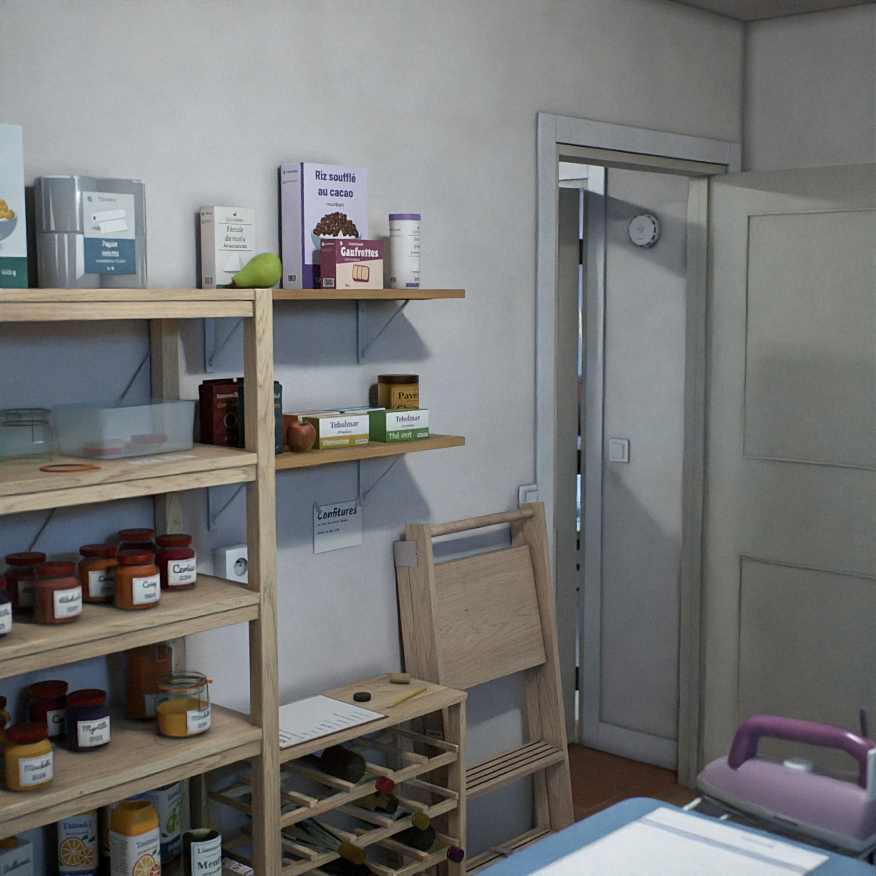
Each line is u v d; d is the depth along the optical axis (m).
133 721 2.566
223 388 2.688
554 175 3.570
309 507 3.017
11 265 2.320
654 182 4.534
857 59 4.023
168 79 2.653
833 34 4.067
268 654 2.515
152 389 2.664
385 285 3.145
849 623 3.984
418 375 3.074
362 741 3.104
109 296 2.206
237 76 2.779
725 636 4.290
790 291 4.030
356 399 3.102
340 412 2.950
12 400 2.451
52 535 2.533
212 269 2.693
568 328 4.742
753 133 4.273
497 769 3.342
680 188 4.468
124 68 2.576
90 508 2.591
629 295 4.639
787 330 4.048
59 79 2.475
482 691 3.522
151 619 2.316
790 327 4.040
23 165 2.433
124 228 2.444
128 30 2.577
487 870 1.686
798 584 4.092
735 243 4.148
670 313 4.535
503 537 3.540
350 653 3.147
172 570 2.490
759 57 4.237
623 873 1.671
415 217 2.970
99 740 2.391
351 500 3.113
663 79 3.939
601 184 4.664
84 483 2.196
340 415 2.840
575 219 4.726
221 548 2.820
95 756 2.372
